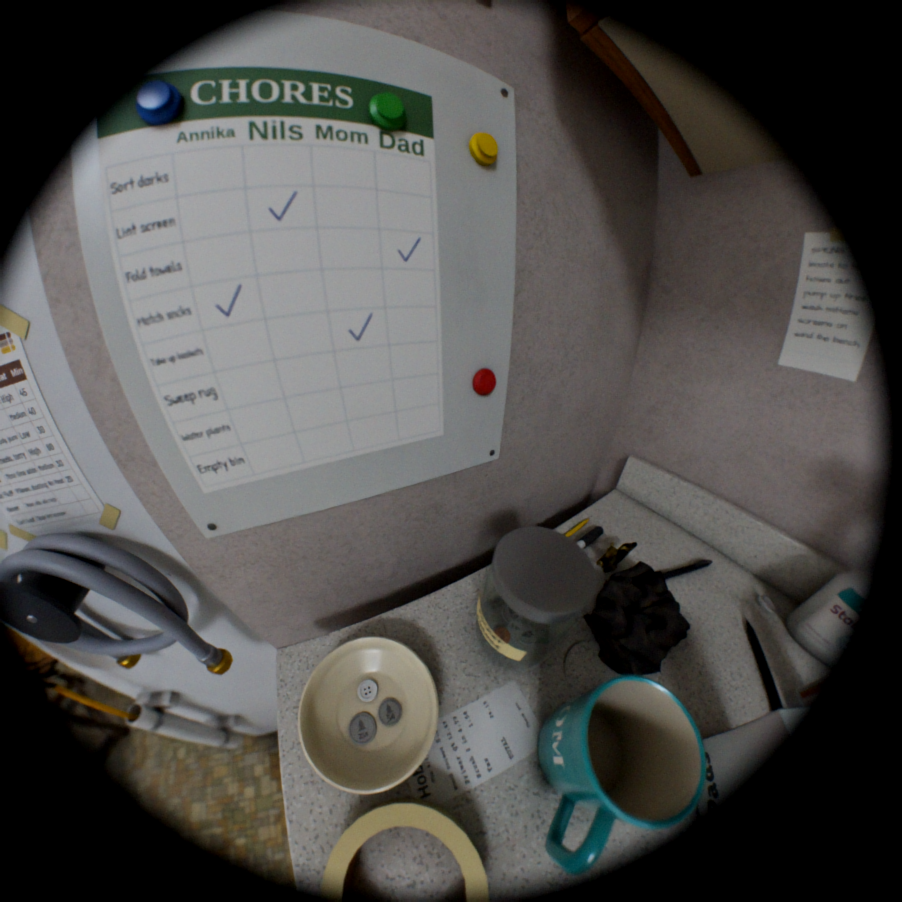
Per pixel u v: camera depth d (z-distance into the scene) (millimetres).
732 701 97
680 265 238
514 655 153
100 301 74
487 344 202
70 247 56
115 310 81
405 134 104
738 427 223
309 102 76
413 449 215
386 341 165
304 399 156
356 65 71
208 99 53
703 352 248
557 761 88
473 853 56
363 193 115
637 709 100
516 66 98
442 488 264
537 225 178
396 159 111
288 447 165
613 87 125
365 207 120
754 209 128
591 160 164
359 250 131
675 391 300
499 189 145
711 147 114
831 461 121
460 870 53
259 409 145
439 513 280
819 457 133
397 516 252
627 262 249
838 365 103
